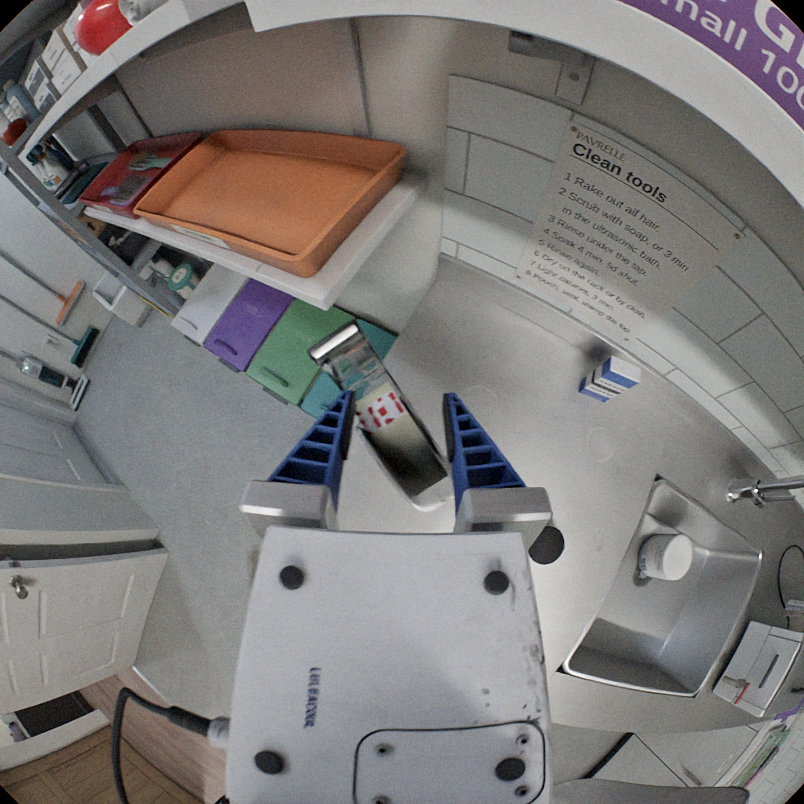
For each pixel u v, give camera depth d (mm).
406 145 336
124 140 480
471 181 341
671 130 142
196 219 365
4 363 939
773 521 392
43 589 542
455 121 265
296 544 77
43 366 1254
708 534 502
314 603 66
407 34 175
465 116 253
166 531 1357
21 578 435
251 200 362
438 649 58
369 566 74
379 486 486
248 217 353
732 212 157
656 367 433
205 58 228
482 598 67
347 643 59
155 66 229
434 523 468
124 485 1427
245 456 1429
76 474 1207
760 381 276
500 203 351
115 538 1051
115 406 1549
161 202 381
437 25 155
